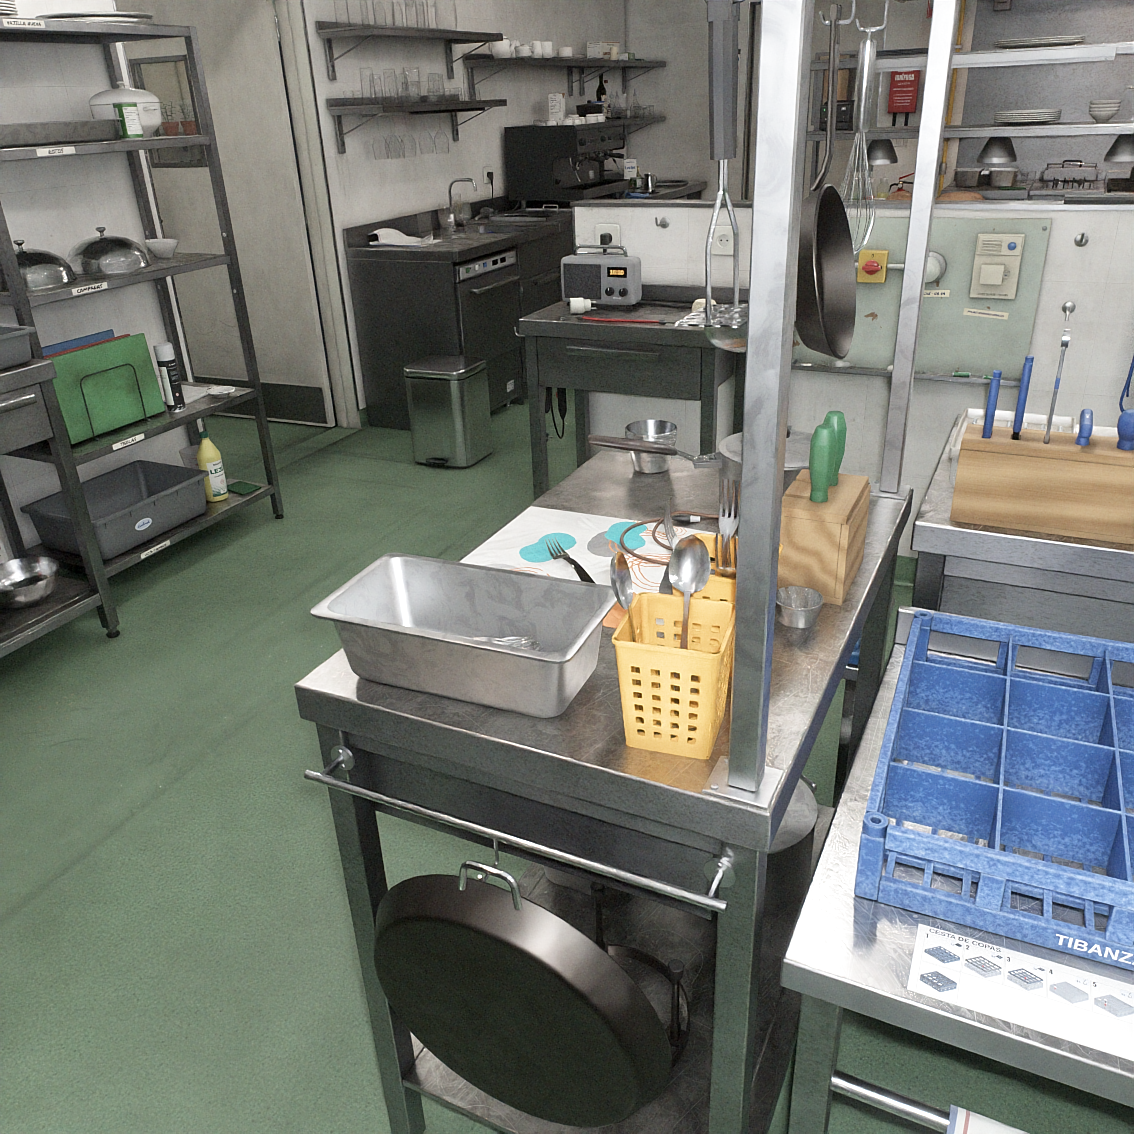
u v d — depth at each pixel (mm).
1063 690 1235
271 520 3963
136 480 3756
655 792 961
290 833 2245
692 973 1598
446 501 4071
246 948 1942
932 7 1304
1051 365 2762
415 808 1083
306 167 4508
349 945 1937
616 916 1716
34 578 3087
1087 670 1401
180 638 3102
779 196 696
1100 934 952
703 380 2830
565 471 4337
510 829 1160
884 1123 1560
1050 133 4130
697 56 6923
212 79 4479
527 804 1128
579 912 1728
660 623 1242
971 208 2686
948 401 2928
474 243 4716
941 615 1392
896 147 6599
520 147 5735
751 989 1040
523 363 5218
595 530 1516
